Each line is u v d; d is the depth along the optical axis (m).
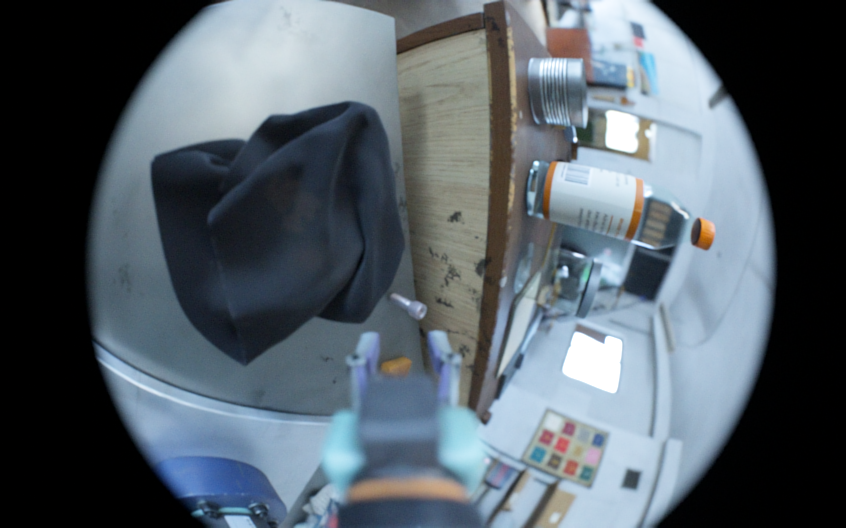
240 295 0.119
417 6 0.904
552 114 0.203
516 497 1.330
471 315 0.338
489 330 0.324
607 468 1.483
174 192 0.078
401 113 0.259
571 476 1.557
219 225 0.100
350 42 0.130
